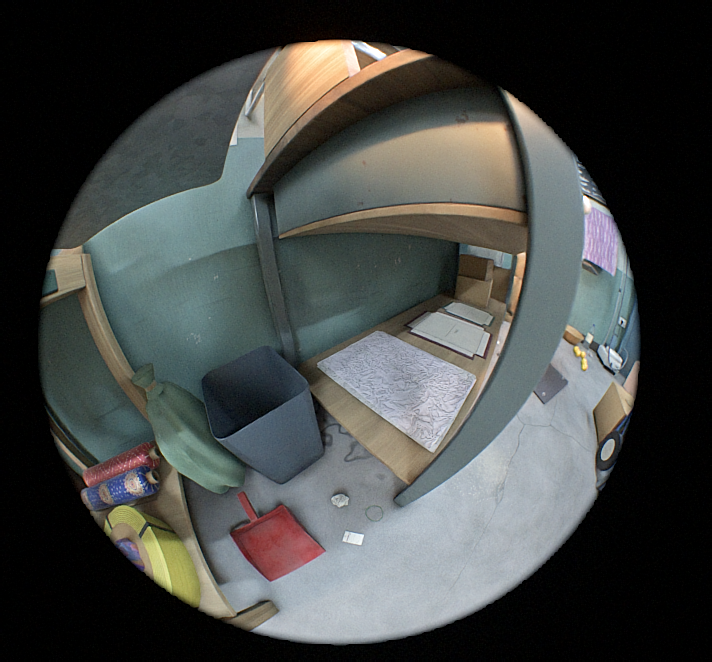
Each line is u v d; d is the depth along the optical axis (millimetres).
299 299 625
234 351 537
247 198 360
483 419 122
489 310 1026
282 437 365
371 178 151
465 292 1139
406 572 176
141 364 323
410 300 1111
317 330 730
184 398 326
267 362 559
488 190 74
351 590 147
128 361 286
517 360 86
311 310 675
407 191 131
